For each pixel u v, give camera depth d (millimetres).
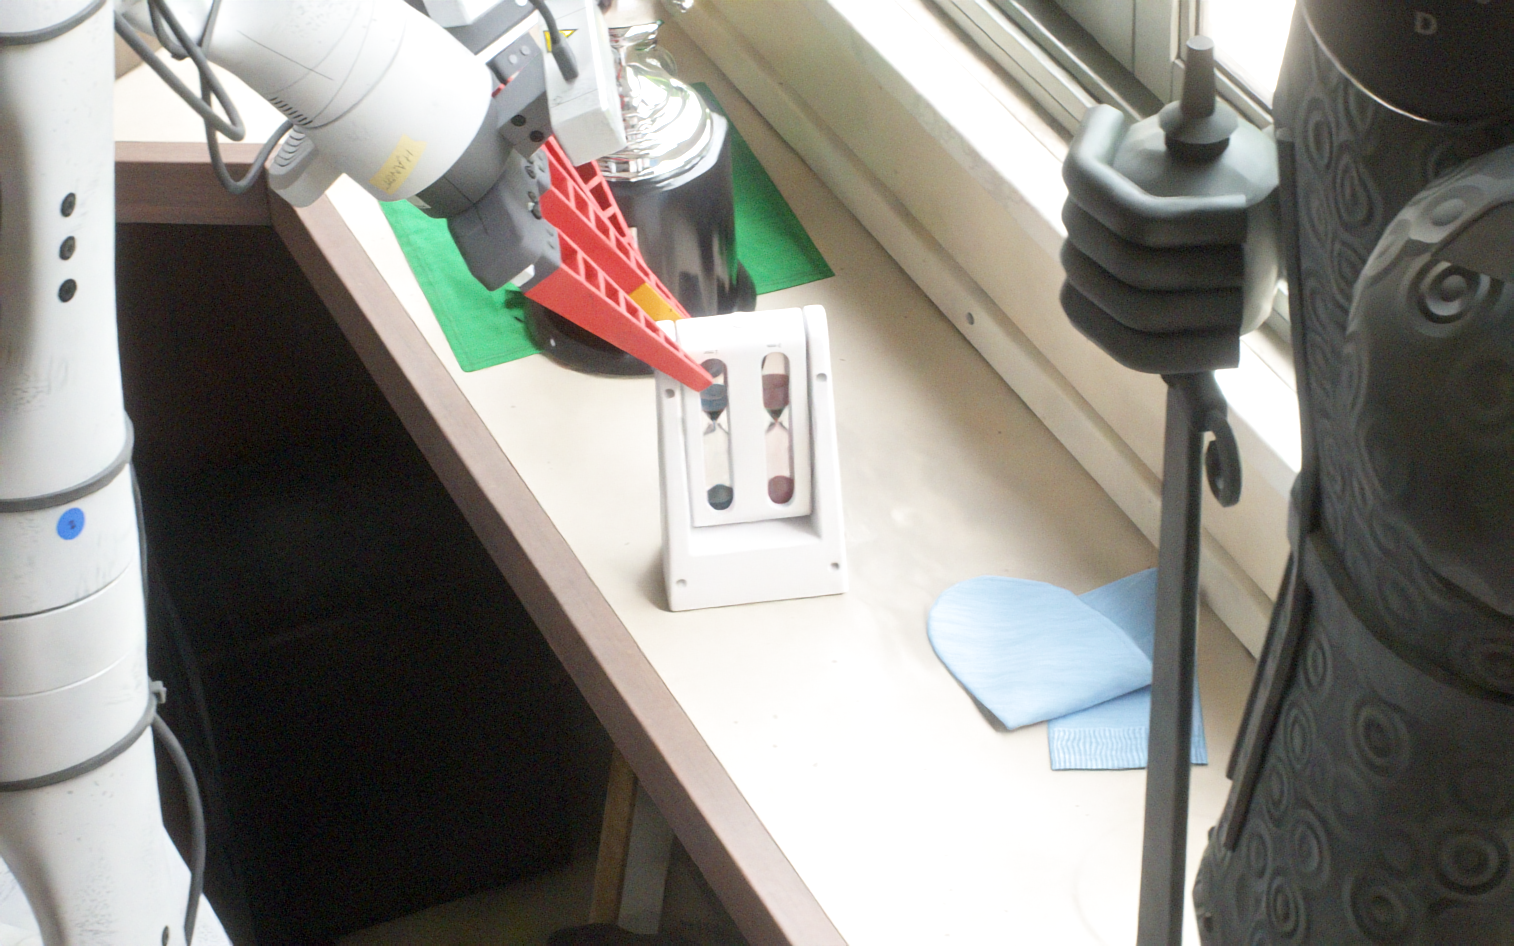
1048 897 1453
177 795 2489
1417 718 783
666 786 1543
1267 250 864
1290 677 837
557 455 1706
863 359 1756
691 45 2002
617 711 1581
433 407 1741
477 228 1430
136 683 1142
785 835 1491
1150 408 1598
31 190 1019
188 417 2296
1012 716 1530
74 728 1120
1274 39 1712
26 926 1684
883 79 1725
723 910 2094
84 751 1127
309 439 2356
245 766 2225
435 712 2263
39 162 1014
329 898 2328
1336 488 779
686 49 1999
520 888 2394
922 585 1616
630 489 1682
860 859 1477
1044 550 1632
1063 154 1638
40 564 1085
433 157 1402
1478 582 634
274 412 2328
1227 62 1580
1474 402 625
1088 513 1651
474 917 2374
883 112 1786
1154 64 1625
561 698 2468
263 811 2255
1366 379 647
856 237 1841
